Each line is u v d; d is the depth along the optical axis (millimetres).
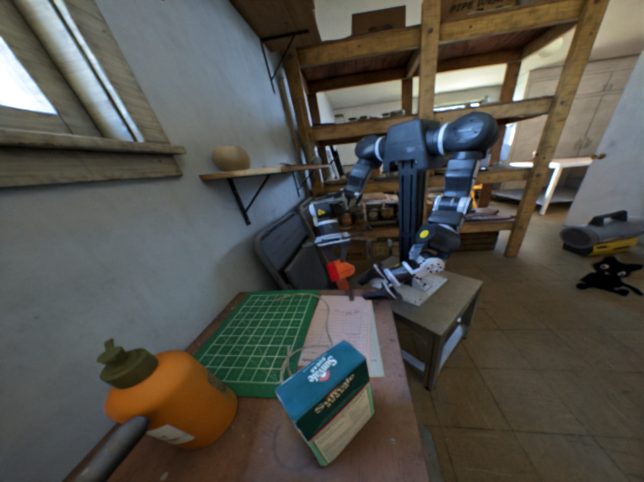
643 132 1594
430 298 776
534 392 771
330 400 195
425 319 678
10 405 222
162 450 269
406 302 768
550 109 1220
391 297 465
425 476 224
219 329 471
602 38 2242
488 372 857
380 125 1345
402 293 810
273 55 1109
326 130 1387
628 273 1166
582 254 1642
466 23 1069
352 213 2058
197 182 507
